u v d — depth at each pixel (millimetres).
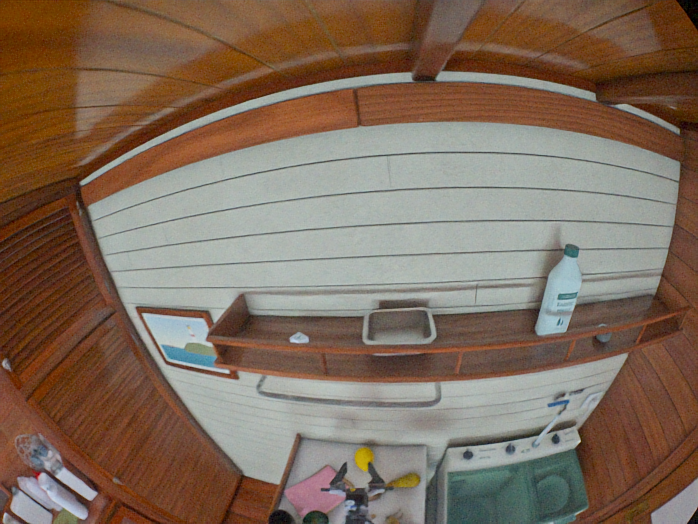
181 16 150
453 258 551
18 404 344
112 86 225
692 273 247
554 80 319
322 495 756
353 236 576
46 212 526
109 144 490
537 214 463
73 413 551
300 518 688
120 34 130
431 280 585
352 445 965
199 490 1062
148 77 253
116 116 338
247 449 1253
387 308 641
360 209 547
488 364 449
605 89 258
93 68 161
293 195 560
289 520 676
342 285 640
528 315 540
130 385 844
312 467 889
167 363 965
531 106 352
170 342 894
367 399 815
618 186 367
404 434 885
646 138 265
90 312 711
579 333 358
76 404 573
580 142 364
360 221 558
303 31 252
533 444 692
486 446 775
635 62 121
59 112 199
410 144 467
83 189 646
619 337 373
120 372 809
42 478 412
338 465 887
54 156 343
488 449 760
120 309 871
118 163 602
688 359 225
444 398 754
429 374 464
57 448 433
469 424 803
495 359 455
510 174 444
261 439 1132
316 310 687
